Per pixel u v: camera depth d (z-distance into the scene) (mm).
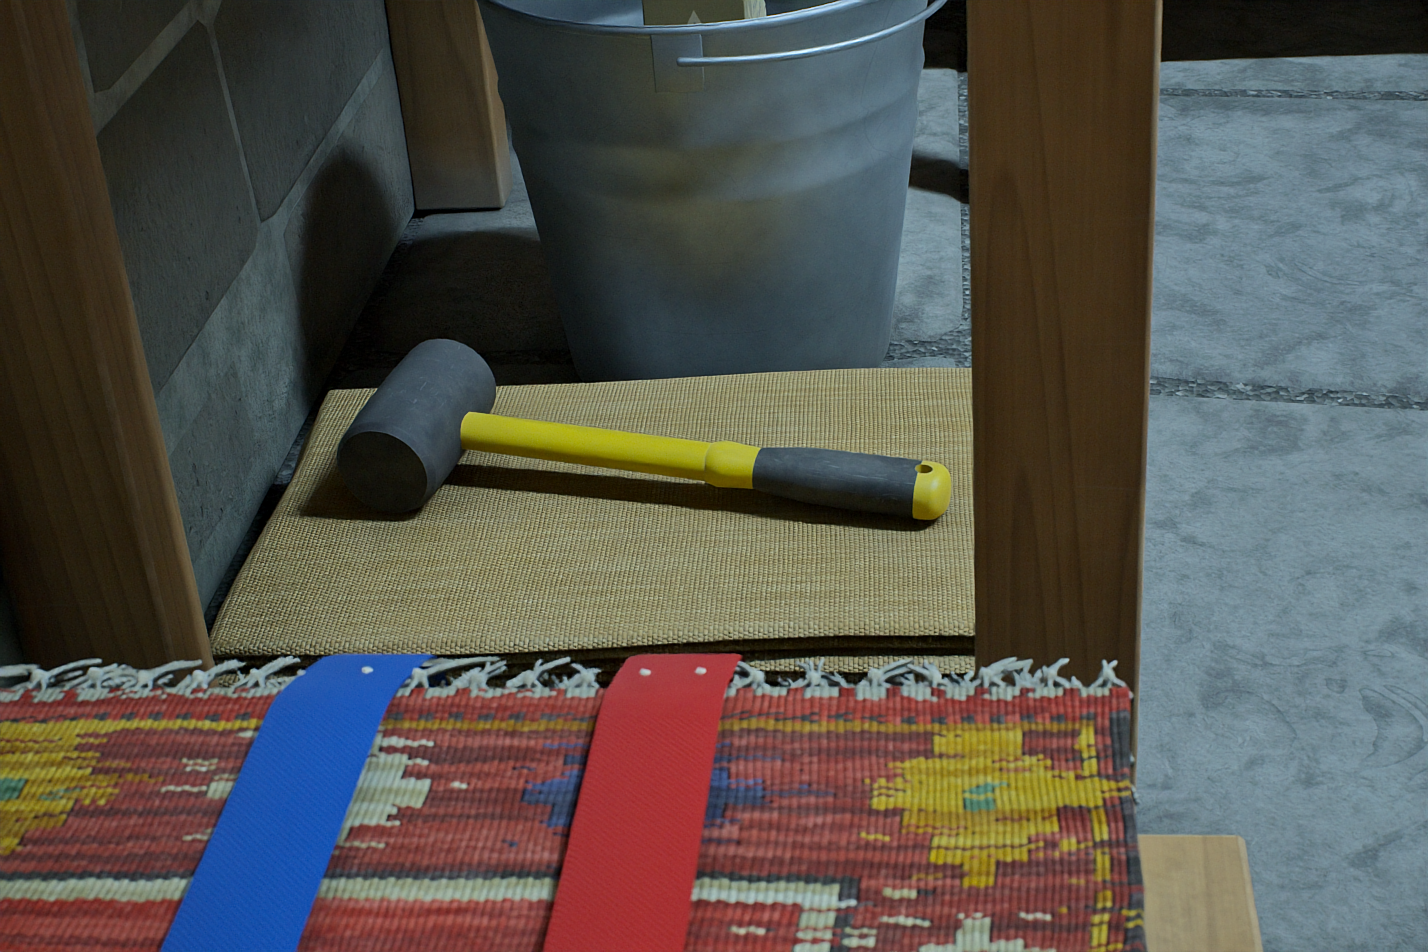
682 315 1334
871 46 1267
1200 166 1681
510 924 618
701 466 1151
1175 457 1311
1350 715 1087
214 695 723
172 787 682
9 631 986
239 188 1292
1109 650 941
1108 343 867
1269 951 951
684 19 1296
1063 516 909
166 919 629
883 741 677
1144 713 1099
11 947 623
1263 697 1104
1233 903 799
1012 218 844
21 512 957
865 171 1314
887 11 1264
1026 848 631
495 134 1667
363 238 1555
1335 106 1769
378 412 1156
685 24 1298
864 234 1341
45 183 875
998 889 616
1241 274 1518
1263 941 956
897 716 688
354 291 1535
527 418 1260
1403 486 1266
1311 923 964
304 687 717
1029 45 809
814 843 638
